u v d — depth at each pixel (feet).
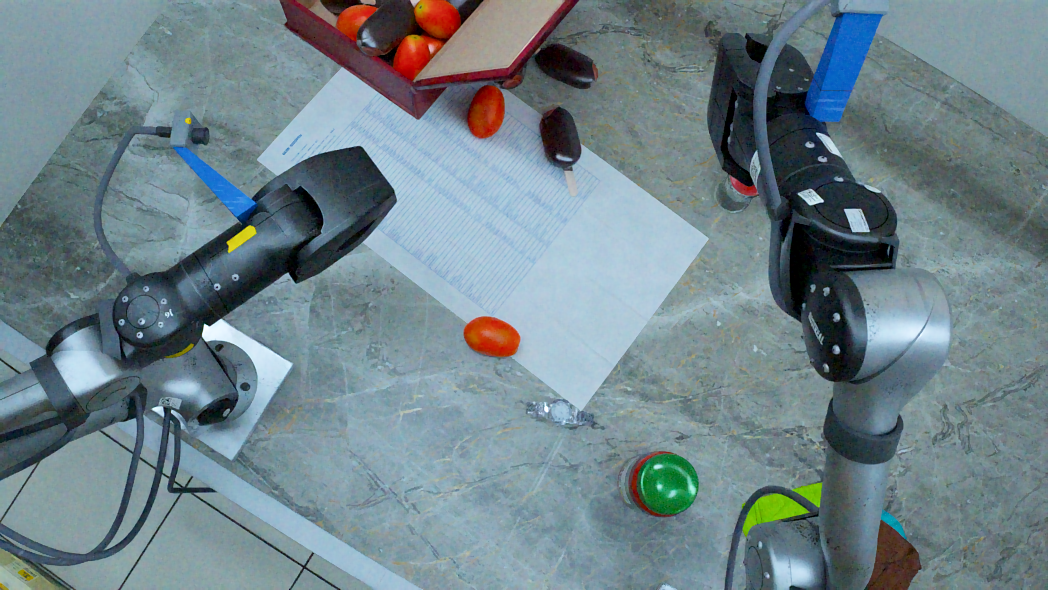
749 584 2.059
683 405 3.502
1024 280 3.726
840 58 1.827
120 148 2.488
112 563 5.362
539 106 3.763
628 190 3.698
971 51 3.709
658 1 3.923
